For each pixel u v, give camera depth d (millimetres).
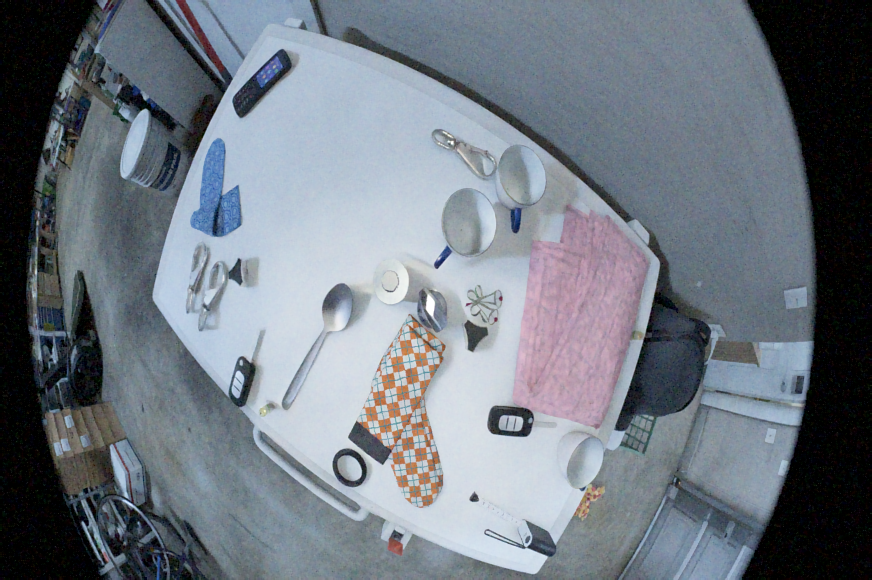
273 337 399
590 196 415
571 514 388
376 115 417
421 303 379
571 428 395
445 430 394
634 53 246
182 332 398
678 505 1040
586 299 373
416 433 389
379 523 1217
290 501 1216
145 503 1160
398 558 1205
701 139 242
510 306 404
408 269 405
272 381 395
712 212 310
